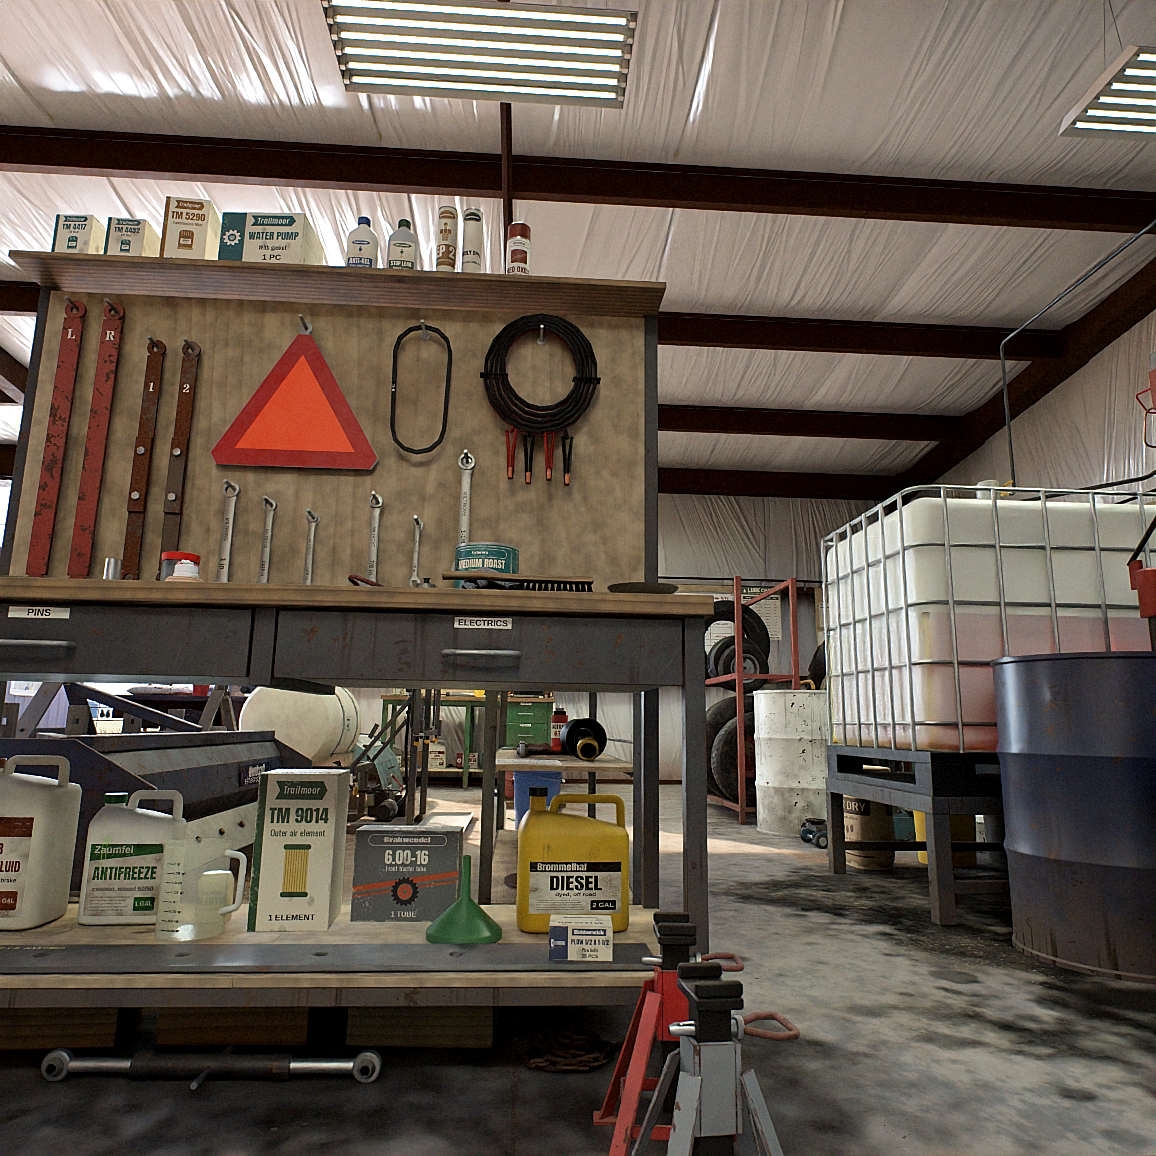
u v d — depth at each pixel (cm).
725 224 537.5
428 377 220.0
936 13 394.3
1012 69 423.2
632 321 226.9
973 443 811.0
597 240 555.1
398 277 212.4
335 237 553.6
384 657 153.6
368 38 324.7
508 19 320.1
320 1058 147.8
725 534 951.7
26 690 1214.9
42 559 200.4
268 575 207.4
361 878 183.7
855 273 584.6
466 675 153.9
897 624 313.3
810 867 379.5
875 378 730.1
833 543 396.3
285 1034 162.7
